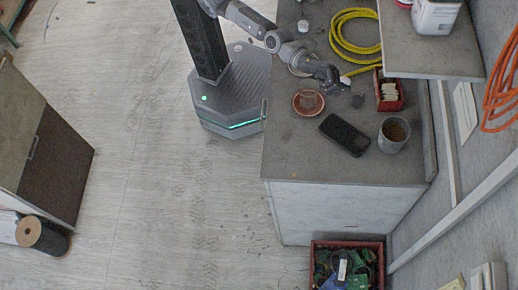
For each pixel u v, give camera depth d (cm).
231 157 217.2
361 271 160.4
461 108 85.7
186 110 232.8
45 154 179.6
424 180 108.5
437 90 105.2
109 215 208.8
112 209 210.2
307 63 104.3
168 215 206.1
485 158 72.3
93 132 232.5
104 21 273.4
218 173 213.9
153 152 222.8
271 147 117.0
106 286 192.4
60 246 194.6
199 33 173.1
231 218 202.6
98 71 252.9
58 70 257.7
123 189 214.7
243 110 199.8
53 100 246.7
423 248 110.9
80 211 211.2
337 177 111.3
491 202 68.5
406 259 126.4
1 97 142.9
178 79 243.2
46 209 181.4
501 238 63.2
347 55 129.0
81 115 238.9
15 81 150.5
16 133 153.6
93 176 219.8
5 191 151.9
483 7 72.0
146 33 263.1
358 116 118.9
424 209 114.3
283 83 126.2
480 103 75.2
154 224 204.6
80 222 208.4
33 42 273.6
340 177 111.2
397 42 76.4
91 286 192.8
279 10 140.2
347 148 113.4
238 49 215.8
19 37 278.4
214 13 121.9
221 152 219.0
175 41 257.1
